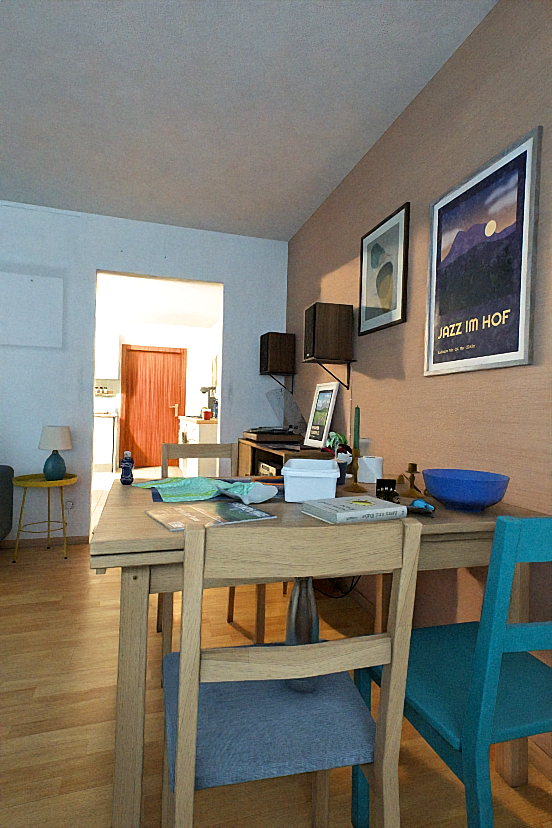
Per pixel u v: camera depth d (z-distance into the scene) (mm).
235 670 661
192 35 1747
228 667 660
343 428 2659
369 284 2372
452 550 1229
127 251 3418
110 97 2102
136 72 1943
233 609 2165
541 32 1413
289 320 3690
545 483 1340
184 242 3537
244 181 2807
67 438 3096
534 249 1389
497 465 1516
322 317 2464
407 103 2086
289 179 2769
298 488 1338
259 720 843
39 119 2283
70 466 3322
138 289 5426
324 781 1105
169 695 909
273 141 2391
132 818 987
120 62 1893
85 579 2668
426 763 1347
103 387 7414
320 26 1692
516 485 1440
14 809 1173
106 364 7112
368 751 779
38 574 2736
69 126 2327
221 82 1982
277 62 1863
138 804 990
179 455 2101
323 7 1617
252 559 634
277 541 637
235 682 956
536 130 1390
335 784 1262
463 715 877
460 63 1762
